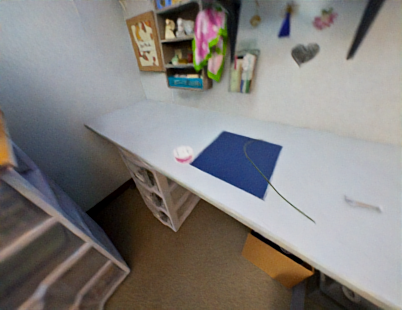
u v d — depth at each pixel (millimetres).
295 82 535
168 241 921
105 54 878
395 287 206
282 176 390
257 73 598
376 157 416
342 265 230
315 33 443
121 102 1043
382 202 307
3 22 569
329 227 277
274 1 462
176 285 745
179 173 436
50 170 825
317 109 536
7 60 602
